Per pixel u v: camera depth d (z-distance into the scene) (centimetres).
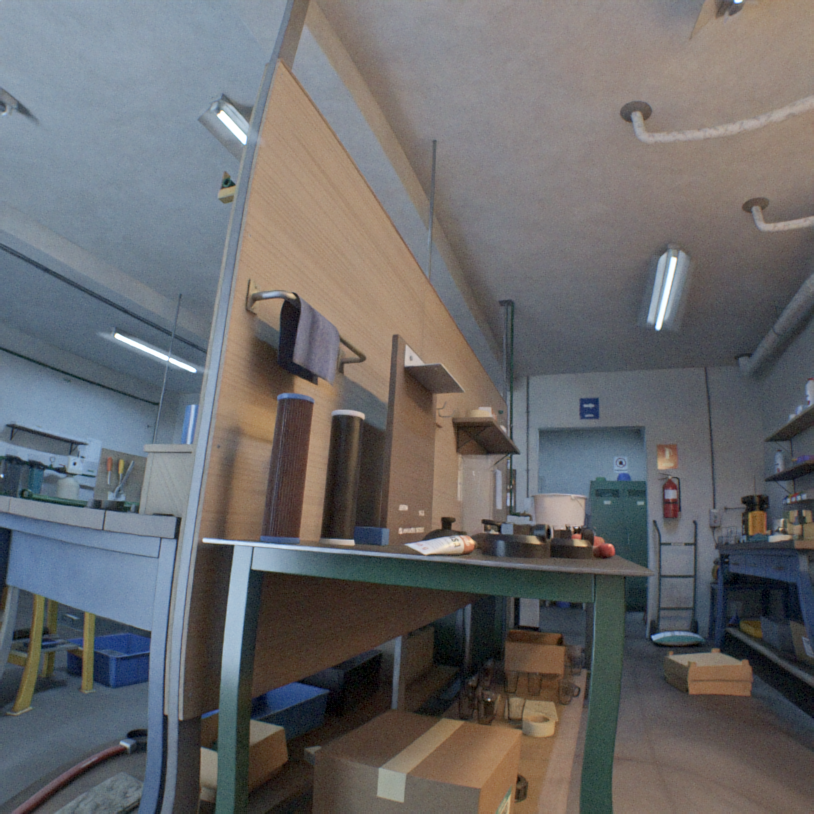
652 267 332.0
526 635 264.8
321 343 99.7
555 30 169.3
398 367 121.9
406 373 127.1
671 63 176.6
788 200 243.1
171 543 86.6
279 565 78.0
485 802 74.6
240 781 72.7
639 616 623.5
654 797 154.8
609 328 433.1
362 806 78.3
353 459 94.6
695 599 438.0
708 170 231.3
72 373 590.8
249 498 92.3
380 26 175.7
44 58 193.6
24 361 527.6
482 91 206.1
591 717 57.6
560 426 545.0
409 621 168.3
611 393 534.1
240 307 91.6
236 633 77.9
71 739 167.6
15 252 349.7
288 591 103.1
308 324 94.8
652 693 274.0
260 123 99.5
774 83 185.2
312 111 117.3
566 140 229.6
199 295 420.8
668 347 463.3
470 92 207.3
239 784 72.4
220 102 212.7
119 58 189.1
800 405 360.3
